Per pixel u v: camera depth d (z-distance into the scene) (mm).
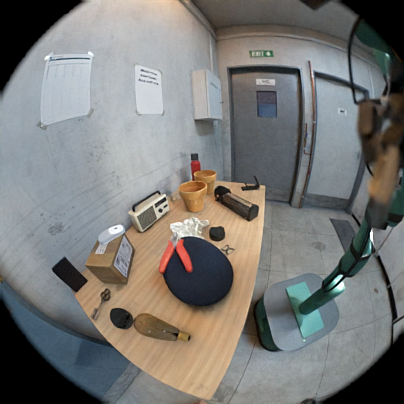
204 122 1213
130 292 293
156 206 600
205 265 300
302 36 547
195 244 348
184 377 90
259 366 307
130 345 143
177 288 251
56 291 170
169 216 656
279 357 332
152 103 582
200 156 1248
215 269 293
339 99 929
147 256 431
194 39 666
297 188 1717
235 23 726
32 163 136
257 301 765
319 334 271
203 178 765
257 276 985
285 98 1295
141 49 347
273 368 264
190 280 266
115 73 313
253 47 954
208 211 679
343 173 1382
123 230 387
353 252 212
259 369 285
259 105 5214
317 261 970
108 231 362
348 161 1267
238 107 1598
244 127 1715
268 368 275
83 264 332
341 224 1318
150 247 471
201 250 330
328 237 1198
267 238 1374
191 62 766
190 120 978
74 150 287
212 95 941
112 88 340
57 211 248
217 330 213
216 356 148
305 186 1612
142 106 528
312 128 1260
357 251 198
